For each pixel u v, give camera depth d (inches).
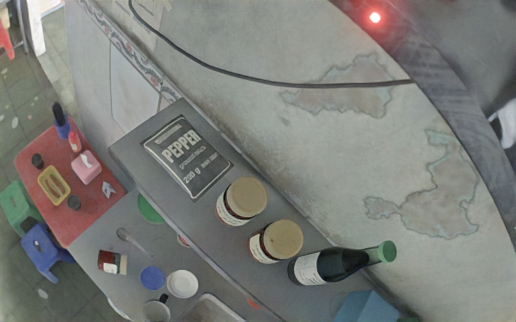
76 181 44.18
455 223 13.13
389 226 17.05
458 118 6.74
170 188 19.11
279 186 22.16
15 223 40.03
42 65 66.19
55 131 45.68
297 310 18.60
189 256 34.02
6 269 40.15
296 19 12.62
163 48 20.61
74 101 67.32
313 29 12.44
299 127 17.12
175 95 23.41
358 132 14.56
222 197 17.85
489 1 3.95
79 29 29.51
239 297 34.00
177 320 28.86
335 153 16.53
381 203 16.35
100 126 46.77
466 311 15.96
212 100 20.83
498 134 5.88
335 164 17.06
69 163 44.81
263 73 16.23
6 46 54.55
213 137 22.27
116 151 18.52
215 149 20.76
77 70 39.08
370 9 6.65
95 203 44.30
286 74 15.25
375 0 6.36
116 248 30.51
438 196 13.14
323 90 14.34
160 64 22.23
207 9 15.48
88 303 48.18
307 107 15.74
